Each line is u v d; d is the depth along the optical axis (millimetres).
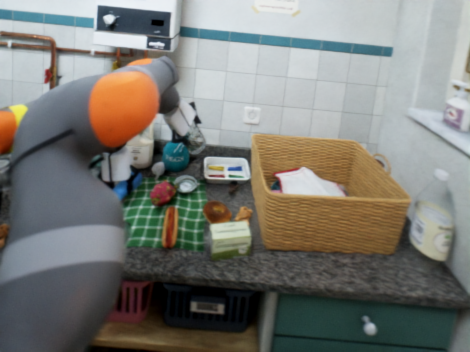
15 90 1309
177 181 1127
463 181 864
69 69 1298
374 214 868
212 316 893
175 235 870
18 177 357
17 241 295
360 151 1173
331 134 1331
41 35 1257
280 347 824
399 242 959
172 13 1100
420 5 1131
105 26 1103
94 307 276
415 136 1088
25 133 403
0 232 833
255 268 818
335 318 814
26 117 428
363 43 1292
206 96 1312
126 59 1293
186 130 944
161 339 871
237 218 975
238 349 865
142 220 944
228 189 1134
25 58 1293
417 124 1084
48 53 1290
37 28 1278
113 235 325
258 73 1300
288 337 822
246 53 1289
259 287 781
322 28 1285
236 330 903
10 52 1290
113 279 302
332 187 1116
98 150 427
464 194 857
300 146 1195
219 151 1322
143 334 879
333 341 823
